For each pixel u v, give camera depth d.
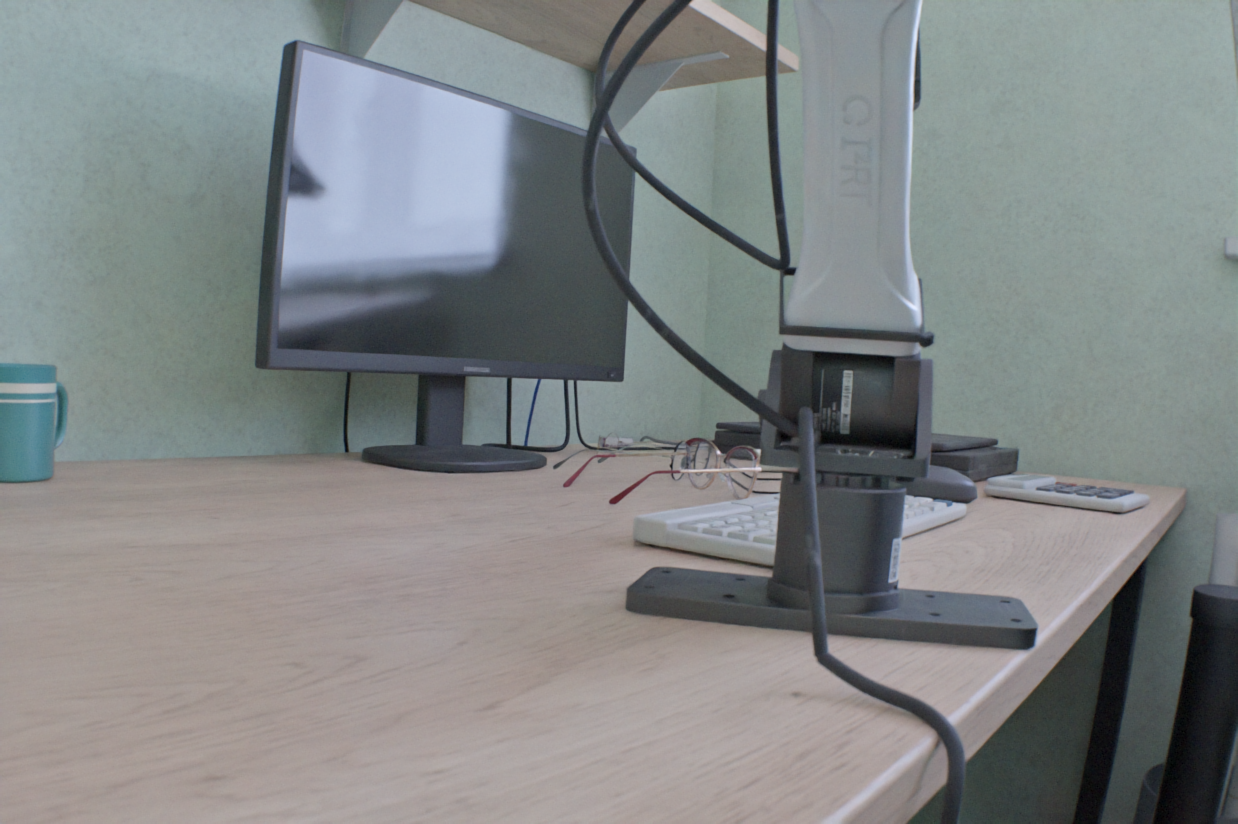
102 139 0.861
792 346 0.437
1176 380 1.233
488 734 0.285
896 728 0.303
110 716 0.260
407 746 0.269
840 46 0.357
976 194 1.427
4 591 0.375
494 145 1.037
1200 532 1.208
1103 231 1.298
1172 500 1.042
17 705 0.254
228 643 0.349
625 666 0.365
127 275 0.903
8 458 0.665
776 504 0.734
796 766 0.271
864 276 0.408
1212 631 0.879
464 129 1.000
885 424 0.441
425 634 0.389
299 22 1.032
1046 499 0.950
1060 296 1.345
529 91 1.349
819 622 0.347
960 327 1.451
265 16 0.995
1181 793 0.888
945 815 0.281
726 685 0.347
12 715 0.246
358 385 1.159
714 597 0.446
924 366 0.450
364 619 0.404
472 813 0.229
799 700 0.332
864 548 0.425
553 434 1.454
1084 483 1.217
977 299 1.432
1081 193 1.318
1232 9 1.217
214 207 0.977
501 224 1.057
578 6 1.165
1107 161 1.288
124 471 0.798
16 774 0.209
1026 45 1.359
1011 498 0.985
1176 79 1.209
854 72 0.361
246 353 1.029
